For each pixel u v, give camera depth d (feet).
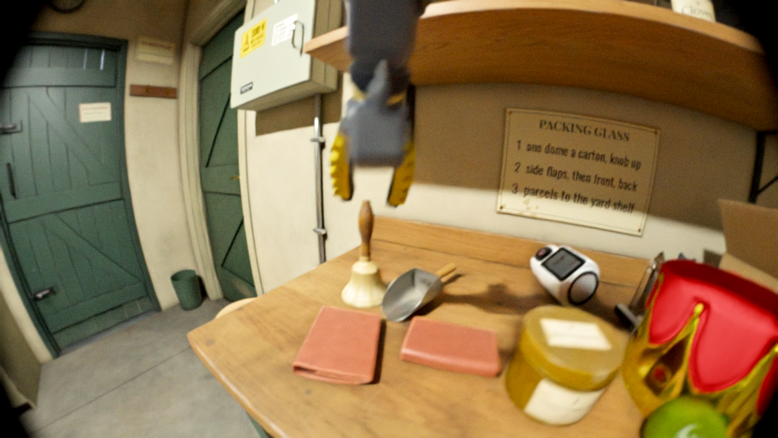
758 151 0.503
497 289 1.310
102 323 3.120
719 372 0.226
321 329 0.850
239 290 4.719
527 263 1.583
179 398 2.487
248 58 1.961
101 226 3.127
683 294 0.388
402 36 0.362
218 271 5.149
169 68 3.586
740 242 0.442
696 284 0.369
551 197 1.441
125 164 3.299
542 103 1.319
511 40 0.839
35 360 1.429
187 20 3.370
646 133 0.999
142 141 3.556
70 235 2.472
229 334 0.826
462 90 1.550
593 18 0.511
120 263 3.589
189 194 4.426
